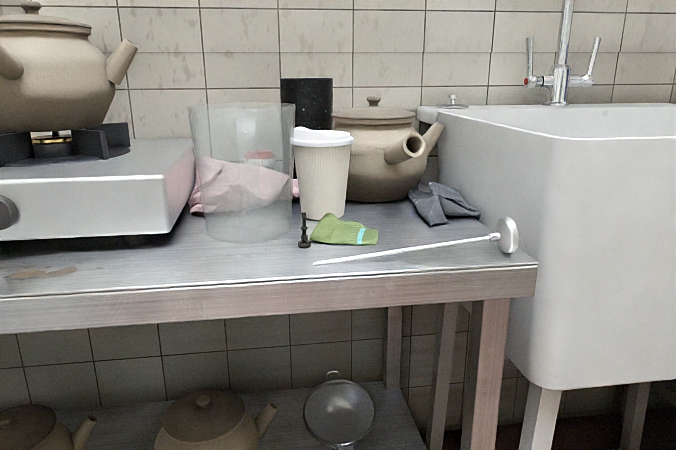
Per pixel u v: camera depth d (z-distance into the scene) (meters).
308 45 1.008
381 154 0.792
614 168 0.562
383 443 1.028
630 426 1.224
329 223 0.691
